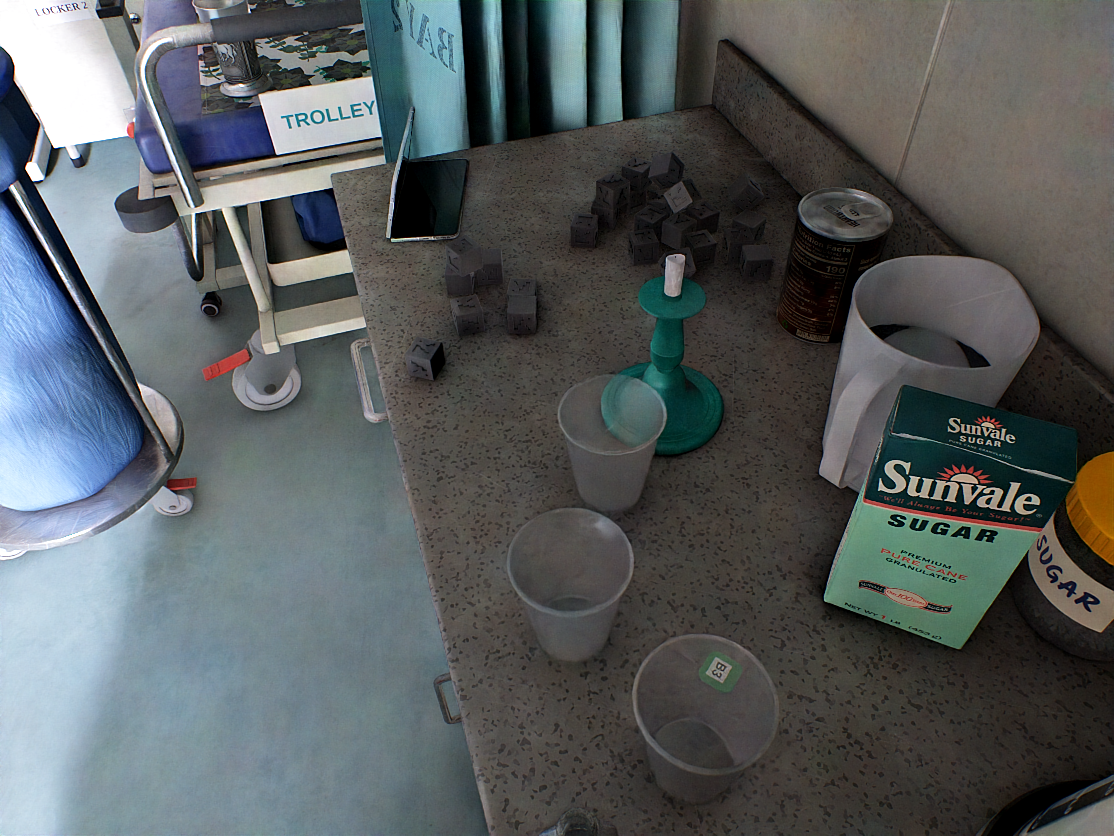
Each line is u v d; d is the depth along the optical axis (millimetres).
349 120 1192
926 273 733
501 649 547
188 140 1175
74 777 1337
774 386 706
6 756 1363
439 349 718
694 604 566
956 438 430
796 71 881
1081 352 612
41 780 1335
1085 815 368
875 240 663
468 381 721
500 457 661
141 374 1985
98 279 2248
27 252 1225
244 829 1275
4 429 1320
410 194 920
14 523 1495
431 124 1060
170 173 1212
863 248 664
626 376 707
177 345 2053
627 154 975
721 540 601
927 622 527
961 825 466
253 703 1414
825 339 734
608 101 1059
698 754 496
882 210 682
